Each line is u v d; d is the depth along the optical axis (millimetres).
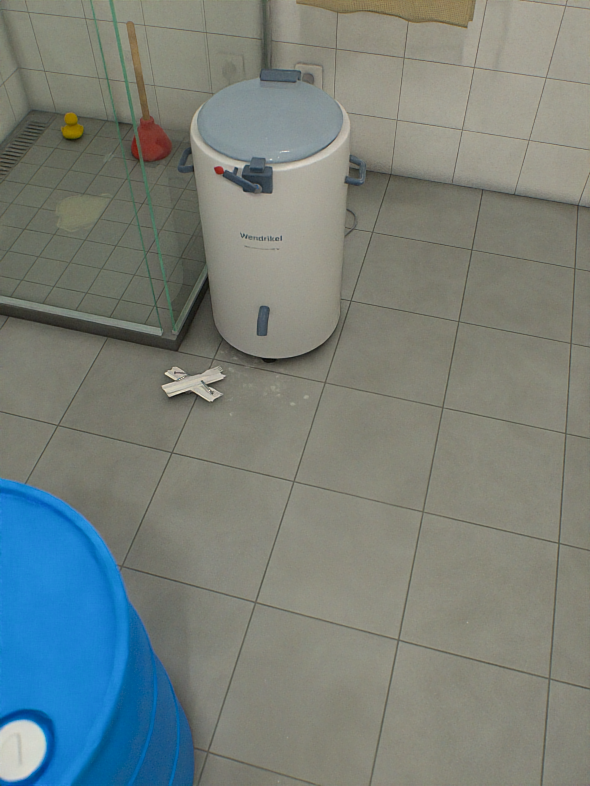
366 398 1835
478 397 1834
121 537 1608
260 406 1823
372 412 1809
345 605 1510
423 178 2372
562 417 1794
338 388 1855
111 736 801
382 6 1621
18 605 828
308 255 1622
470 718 1372
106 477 1702
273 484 1687
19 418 1807
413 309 2020
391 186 2354
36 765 720
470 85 2086
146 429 1784
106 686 775
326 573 1554
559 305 2026
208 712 1384
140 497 1669
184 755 1195
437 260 2140
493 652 1447
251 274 1649
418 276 2100
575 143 2134
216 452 1742
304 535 1608
